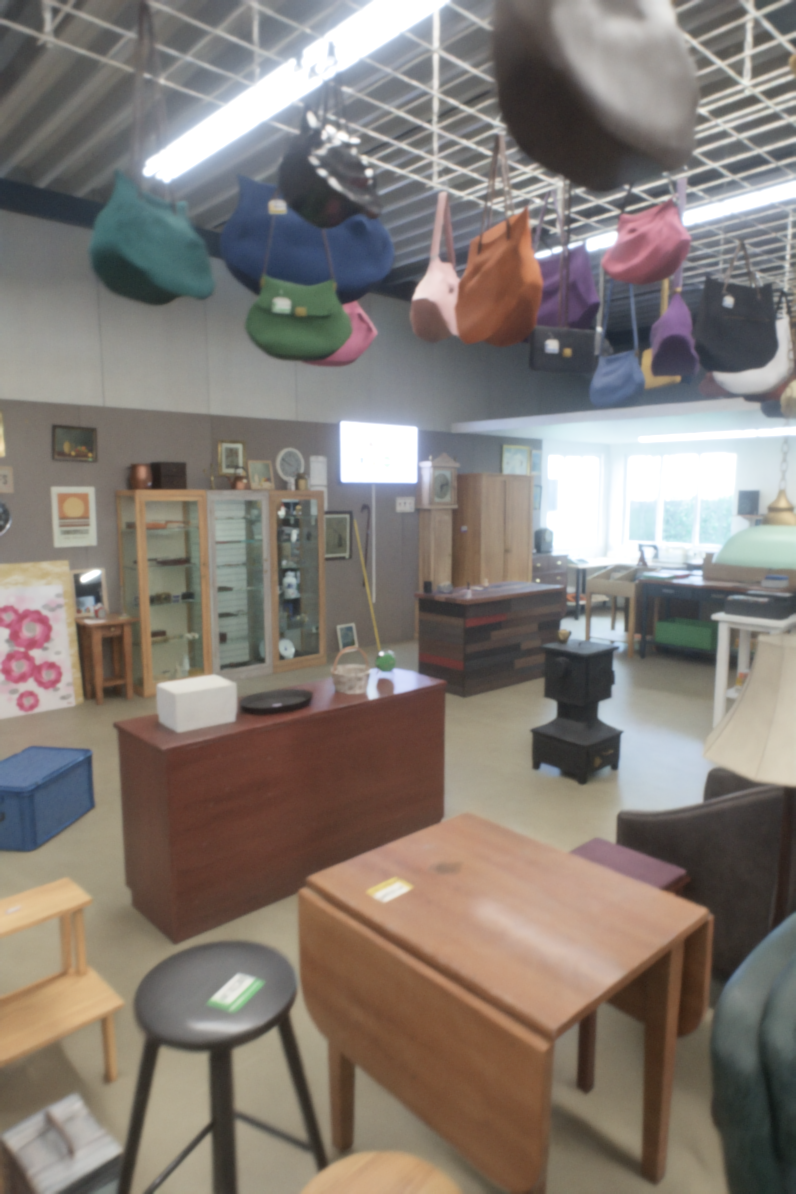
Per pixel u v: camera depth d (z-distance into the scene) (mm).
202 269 1720
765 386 3674
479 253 2293
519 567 9585
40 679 6187
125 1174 1568
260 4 3958
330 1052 2037
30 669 6139
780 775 1829
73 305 6328
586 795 4474
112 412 6562
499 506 9210
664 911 1843
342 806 3495
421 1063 1689
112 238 1512
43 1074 2332
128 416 6658
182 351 7002
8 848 3780
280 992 1562
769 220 6922
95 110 4991
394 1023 1746
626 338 11236
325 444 8099
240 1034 1445
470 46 4185
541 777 4756
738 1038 1072
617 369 2944
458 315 2365
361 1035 1845
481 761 5039
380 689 3719
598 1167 2010
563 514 11137
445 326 2592
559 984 1570
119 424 6613
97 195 6366
